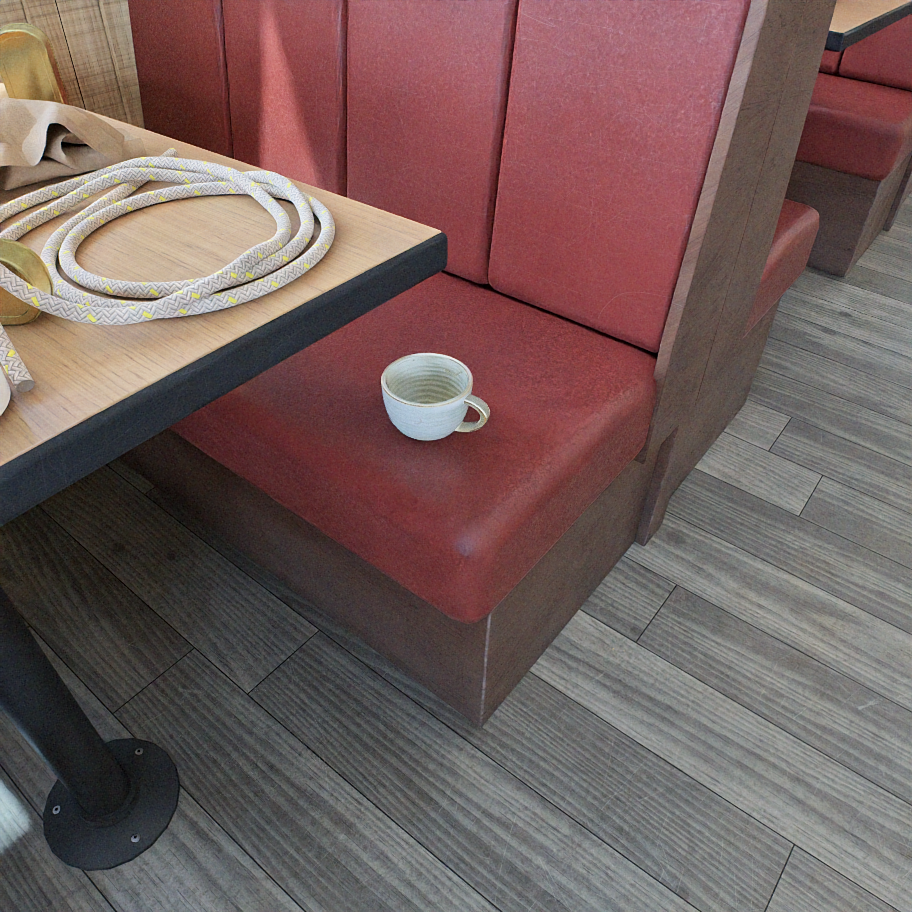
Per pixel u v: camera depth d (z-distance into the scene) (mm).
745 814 943
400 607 987
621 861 899
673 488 1378
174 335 420
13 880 863
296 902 858
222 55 1178
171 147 666
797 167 2014
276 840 912
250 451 885
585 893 870
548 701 1068
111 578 1226
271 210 539
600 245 901
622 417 876
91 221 521
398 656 1079
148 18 1246
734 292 1012
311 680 1088
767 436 1538
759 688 1086
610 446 872
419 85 962
